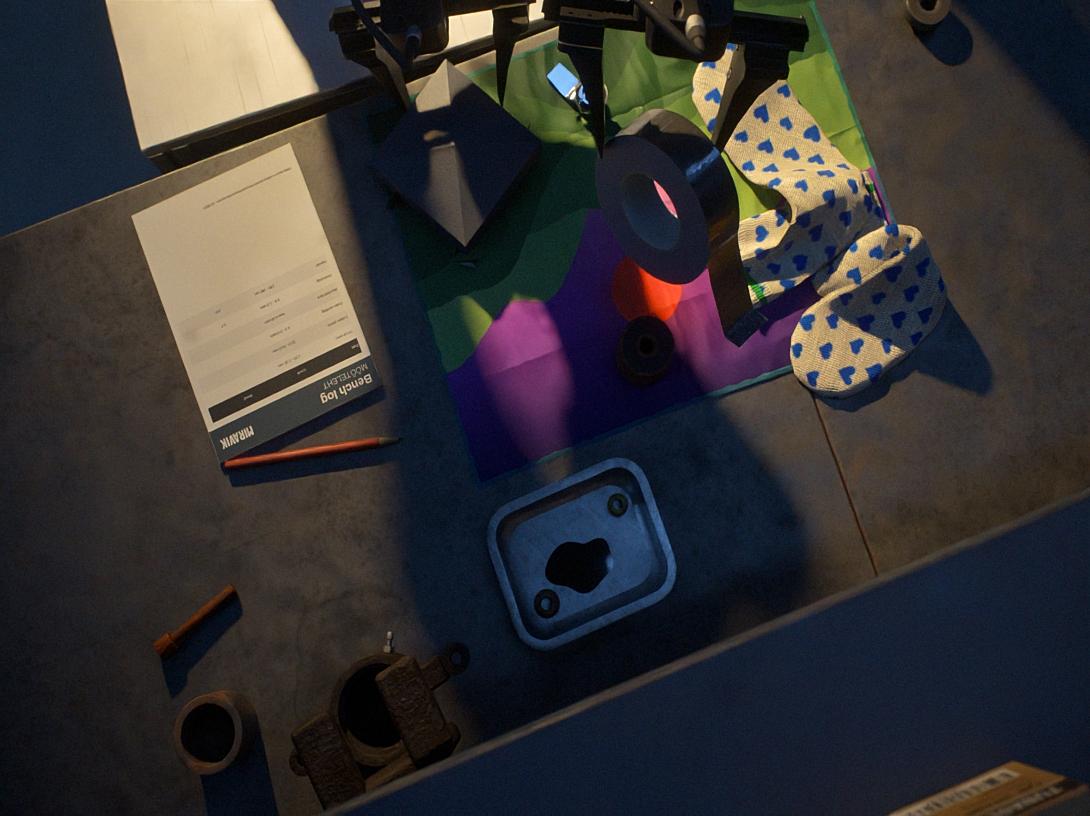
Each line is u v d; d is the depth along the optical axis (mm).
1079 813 344
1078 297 962
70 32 1927
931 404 947
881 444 942
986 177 975
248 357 938
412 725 780
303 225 954
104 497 925
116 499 925
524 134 940
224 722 894
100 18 1931
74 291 948
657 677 403
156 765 897
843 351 944
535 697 909
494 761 397
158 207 954
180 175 963
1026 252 967
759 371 947
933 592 408
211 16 1021
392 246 958
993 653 405
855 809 397
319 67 1016
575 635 890
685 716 401
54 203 1885
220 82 1013
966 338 955
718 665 403
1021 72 989
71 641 909
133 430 933
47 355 940
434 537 925
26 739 898
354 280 953
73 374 938
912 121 981
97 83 1915
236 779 896
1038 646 406
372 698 899
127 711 902
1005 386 950
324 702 905
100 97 1912
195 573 918
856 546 930
